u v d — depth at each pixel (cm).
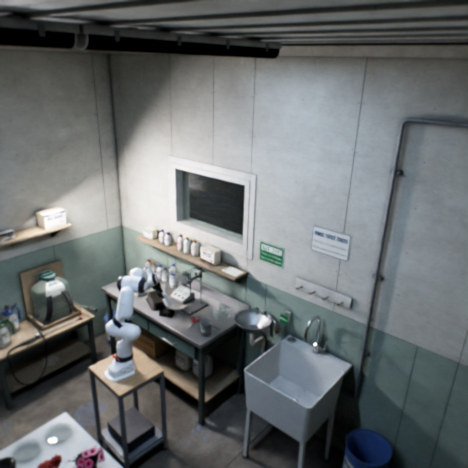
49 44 144.3
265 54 229.0
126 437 304.8
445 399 274.2
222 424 368.3
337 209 287.6
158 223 421.9
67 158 397.0
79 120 396.0
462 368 261.3
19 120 355.8
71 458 238.0
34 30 138.4
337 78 262.7
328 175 285.0
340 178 279.8
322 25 136.2
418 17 117.6
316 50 265.1
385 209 265.6
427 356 274.1
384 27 149.0
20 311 392.2
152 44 173.5
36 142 371.4
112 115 420.7
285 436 358.3
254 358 383.7
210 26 165.1
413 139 243.4
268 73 293.6
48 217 380.4
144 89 381.3
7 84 341.6
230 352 403.6
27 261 394.2
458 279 248.3
